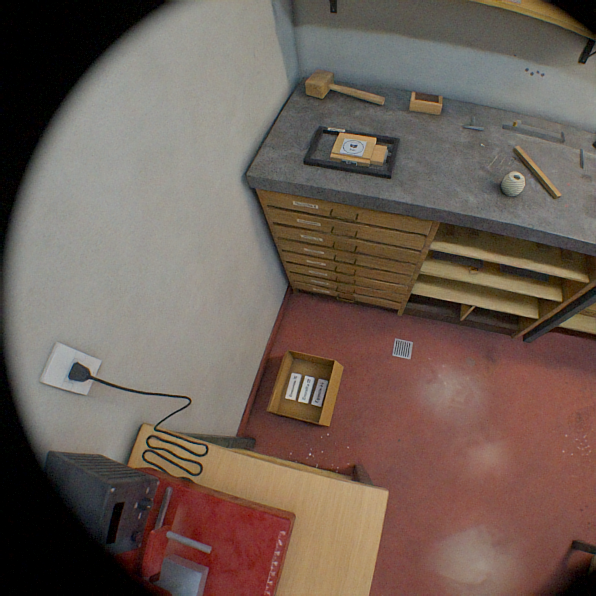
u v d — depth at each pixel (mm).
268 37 916
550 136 1093
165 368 808
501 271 1336
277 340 1701
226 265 1034
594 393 1610
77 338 515
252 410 1542
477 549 1297
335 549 617
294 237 1265
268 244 1357
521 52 980
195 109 695
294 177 977
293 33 1078
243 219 1082
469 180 992
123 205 563
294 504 653
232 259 1066
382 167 1005
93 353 558
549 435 1517
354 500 661
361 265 1369
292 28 1057
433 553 1291
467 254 1157
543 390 1616
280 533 571
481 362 1676
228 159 898
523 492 1402
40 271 417
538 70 1019
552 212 948
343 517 645
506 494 1399
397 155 1031
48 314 445
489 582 1231
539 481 1423
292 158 1014
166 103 599
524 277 1330
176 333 831
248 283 1238
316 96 1156
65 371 486
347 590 582
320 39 1097
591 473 1432
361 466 1392
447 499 1391
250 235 1165
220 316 1065
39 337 432
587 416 1557
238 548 555
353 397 1583
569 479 1423
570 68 972
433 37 1013
